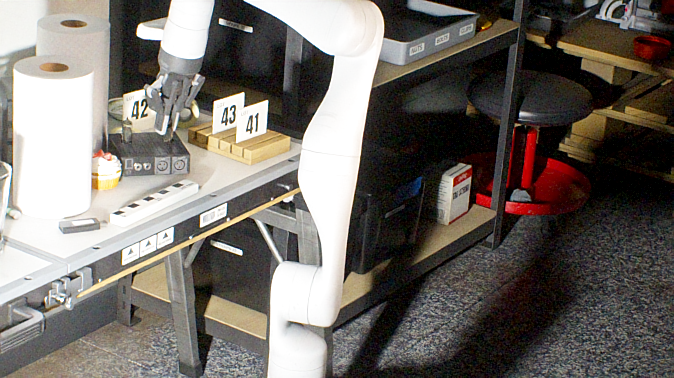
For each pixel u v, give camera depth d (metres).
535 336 3.852
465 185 4.196
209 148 2.945
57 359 3.568
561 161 4.954
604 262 4.281
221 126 2.963
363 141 4.047
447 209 4.154
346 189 2.544
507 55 4.776
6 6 2.879
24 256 2.477
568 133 4.823
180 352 3.520
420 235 4.096
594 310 4.008
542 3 4.835
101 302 3.694
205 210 2.730
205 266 3.669
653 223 4.555
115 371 3.539
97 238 2.559
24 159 2.588
